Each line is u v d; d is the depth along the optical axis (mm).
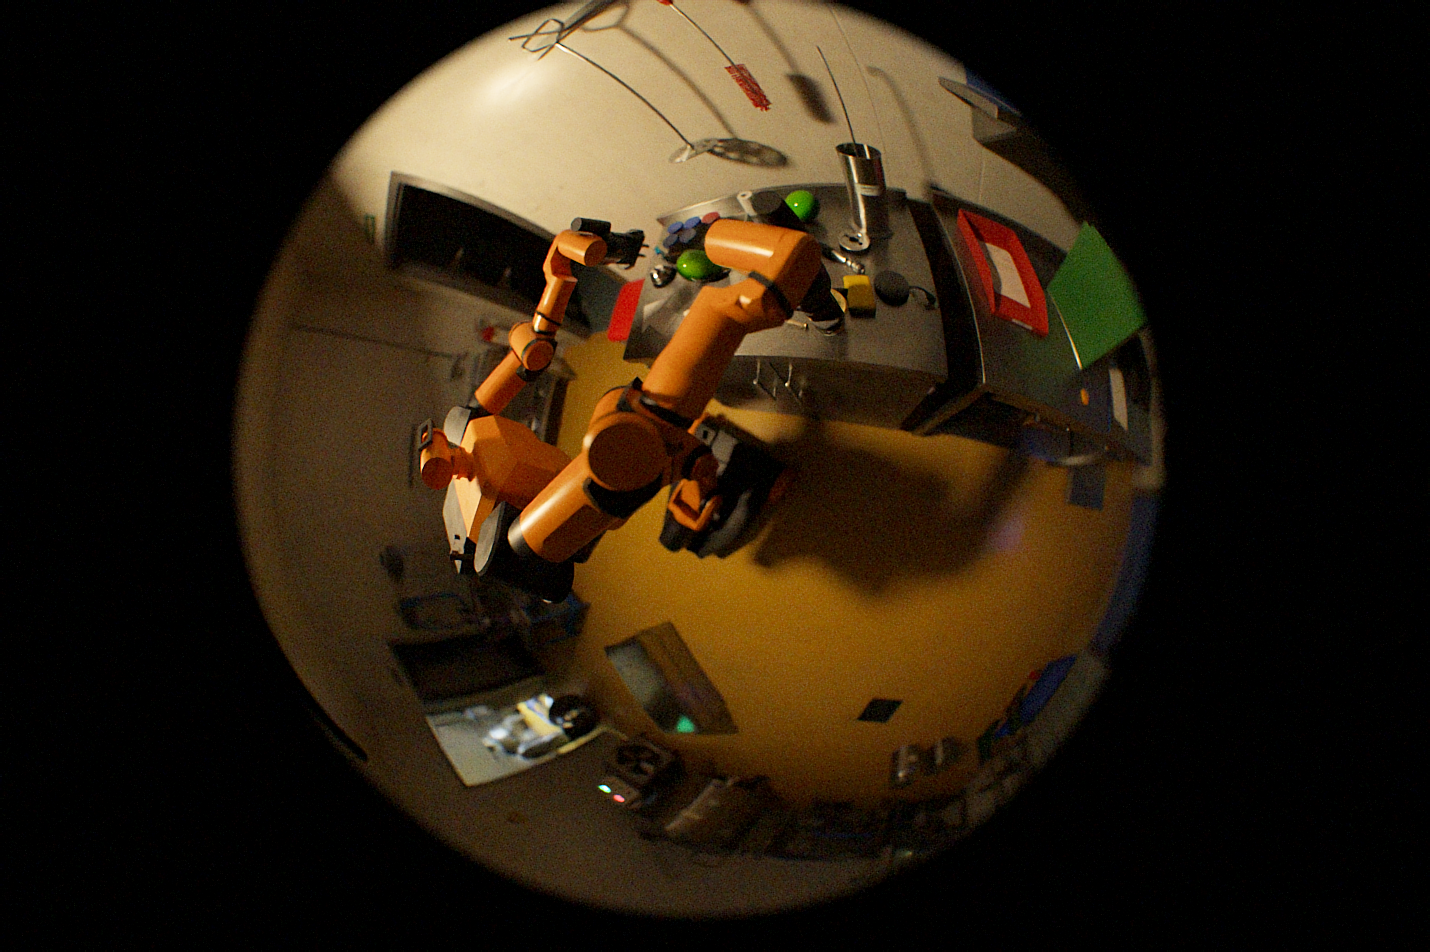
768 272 211
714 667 1459
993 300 241
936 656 788
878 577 1085
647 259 1064
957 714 487
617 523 754
